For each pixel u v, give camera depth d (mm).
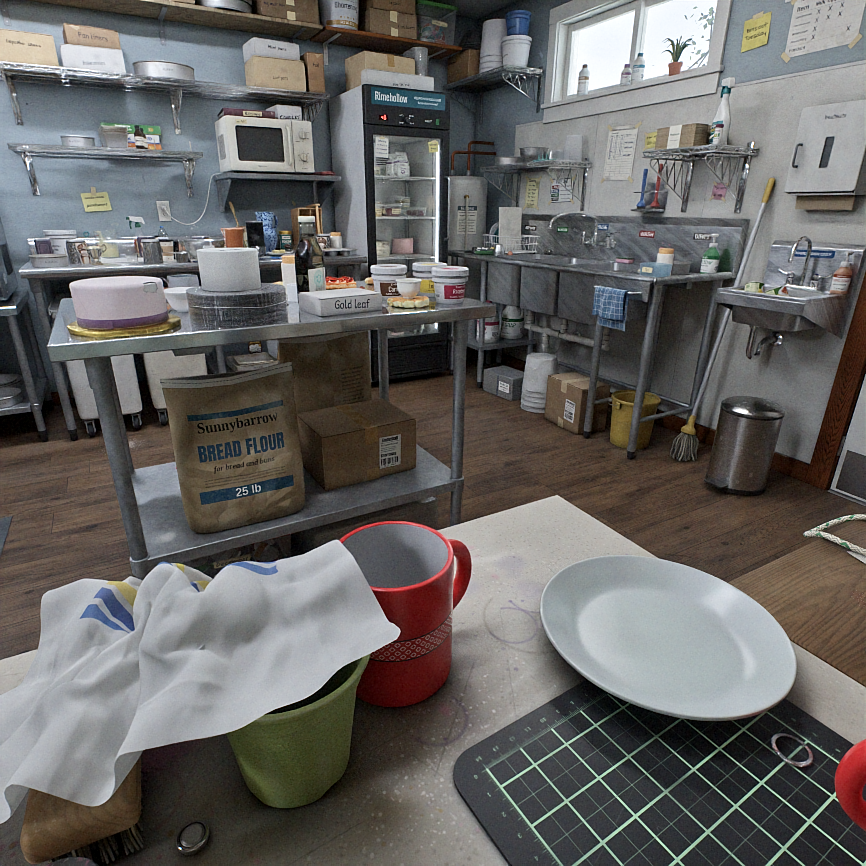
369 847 287
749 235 2641
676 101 2839
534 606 460
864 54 2143
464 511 2349
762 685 363
